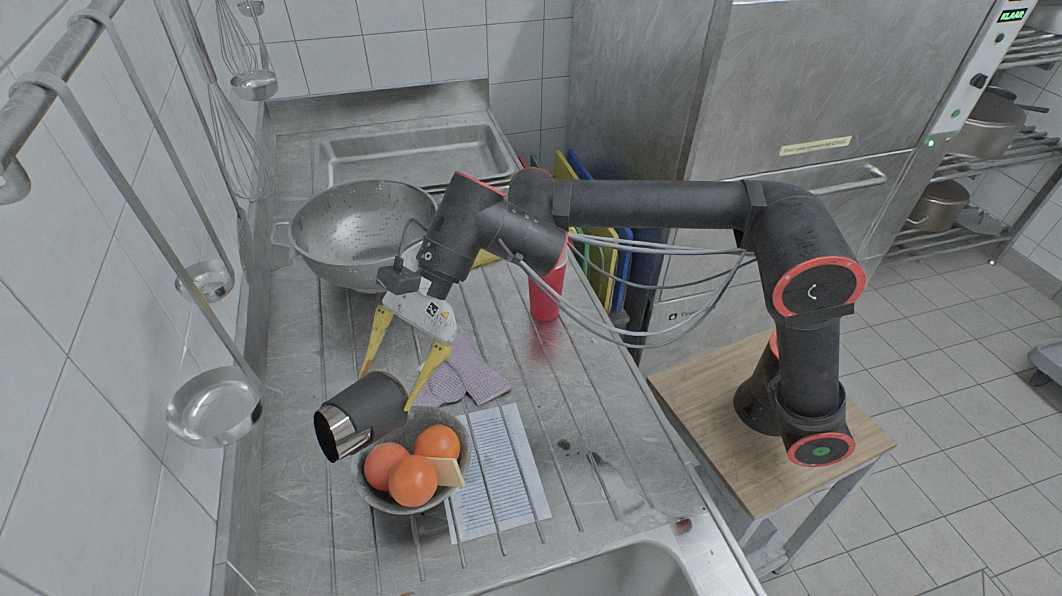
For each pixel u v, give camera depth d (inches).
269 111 69.66
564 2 72.43
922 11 49.94
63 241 21.78
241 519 32.35
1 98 19.80
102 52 28.58
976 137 88.73
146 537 23.36
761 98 51.07
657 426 41.13
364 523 35.48
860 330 97.52
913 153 62.69
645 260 66.36
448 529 35.30
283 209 60.19
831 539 70.74
